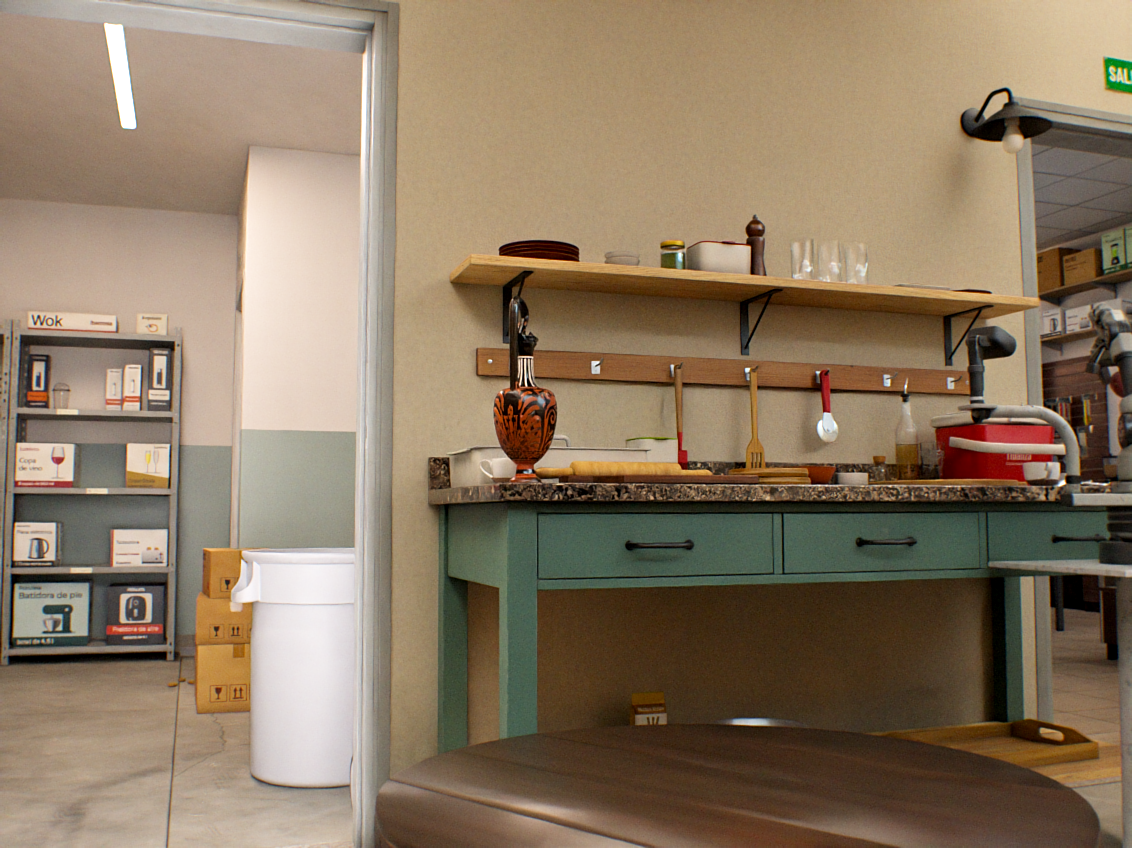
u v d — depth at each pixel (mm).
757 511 2269
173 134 5405
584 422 2828
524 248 2614
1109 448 9324
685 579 2205
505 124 2827
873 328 3132
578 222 2869
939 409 3181
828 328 3084
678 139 2983
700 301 2963
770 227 3051
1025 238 3333
